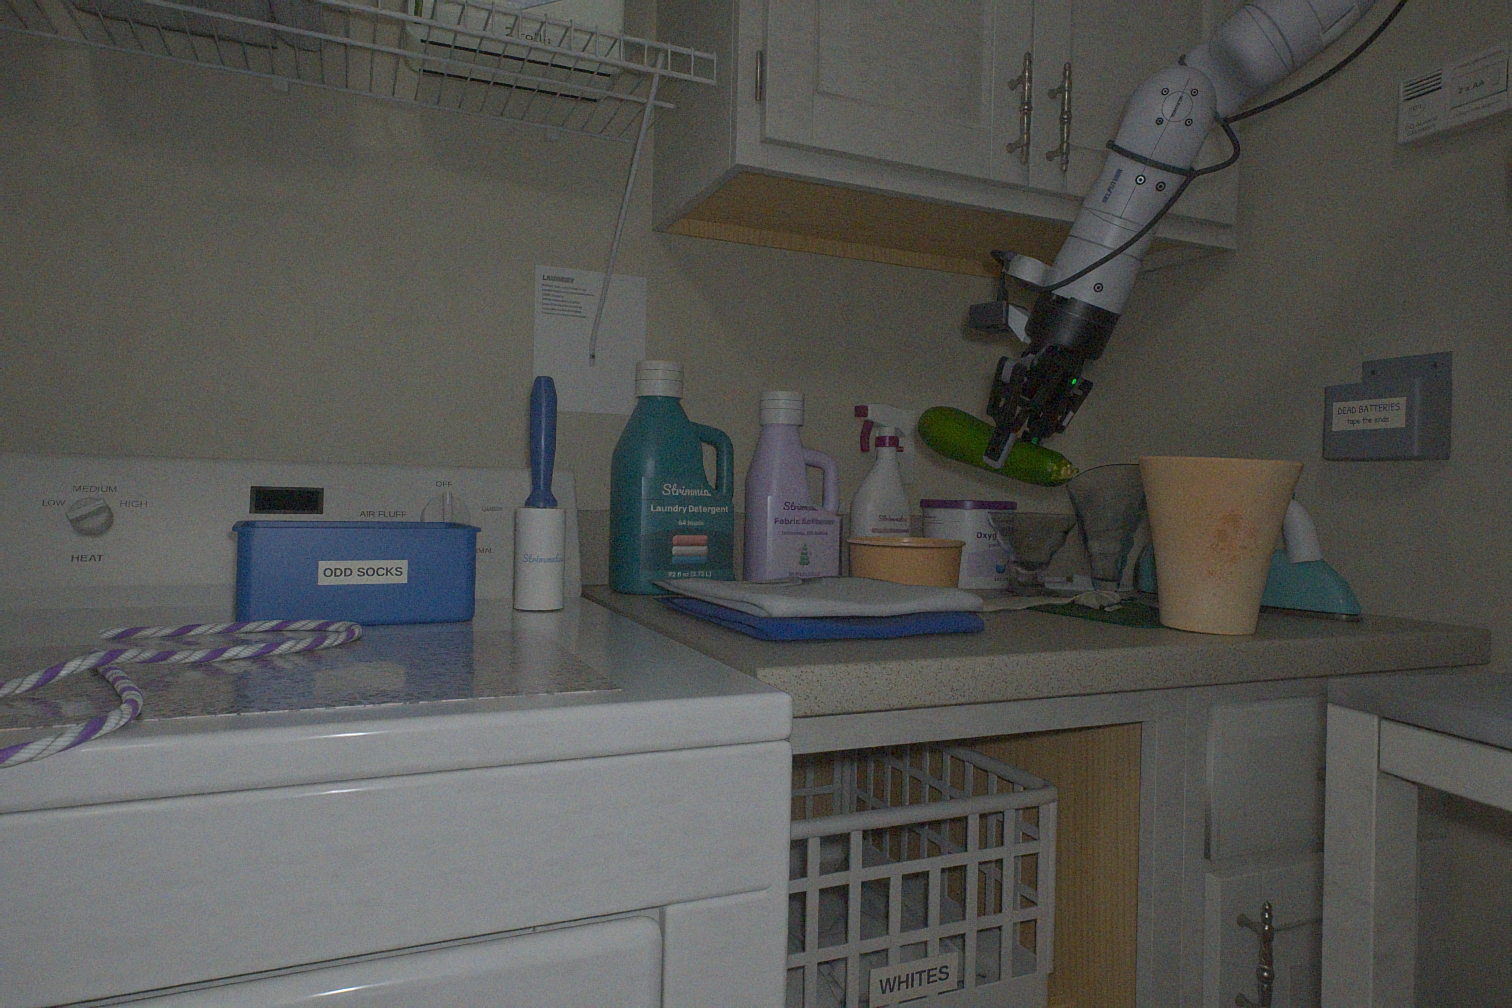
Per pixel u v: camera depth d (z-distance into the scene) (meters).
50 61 1.045
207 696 0.538
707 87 1.123
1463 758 0.559
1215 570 0.935
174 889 0.457
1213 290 1.402
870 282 1.460
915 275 1.493
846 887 1.265
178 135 1.093
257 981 0.472
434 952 0.505
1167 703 0.907
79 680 0.573
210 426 1.110
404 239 1.191
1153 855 0.903
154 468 0.955
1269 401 1.314
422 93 1.197
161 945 0.455
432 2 1.017
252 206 1.123
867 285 1.458
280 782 0.475
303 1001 0.470
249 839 0.469
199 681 0.577
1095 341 0.868
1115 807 0.976
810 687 0.714
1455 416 1.098
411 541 0.834
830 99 1.061
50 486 0.915
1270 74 0.794
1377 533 1.176
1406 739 0.593
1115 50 1.226
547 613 0.932
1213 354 1.399
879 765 1.396
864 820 0.895
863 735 0.773
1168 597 0.974
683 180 1.196
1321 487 1.243
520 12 0.949
